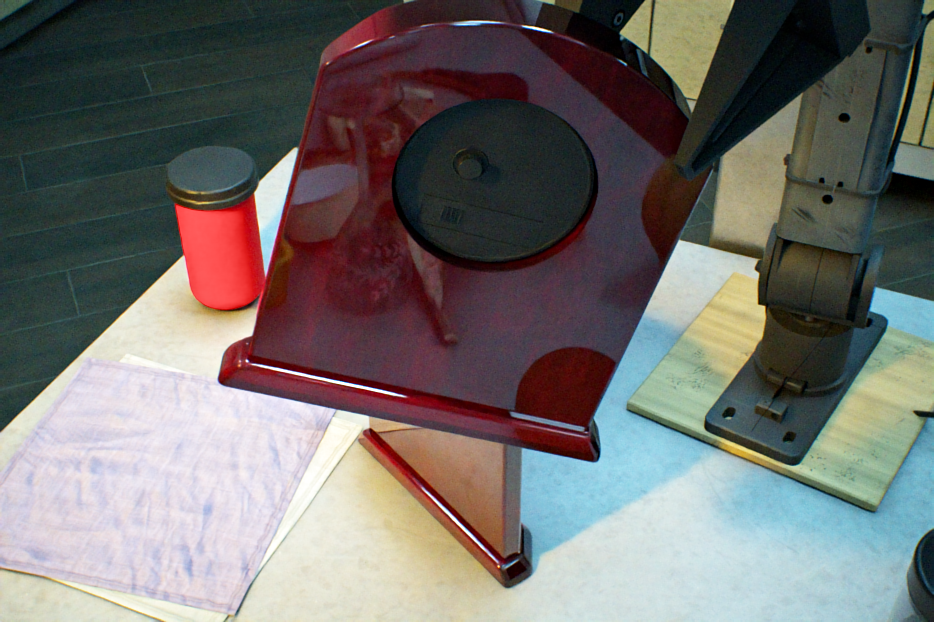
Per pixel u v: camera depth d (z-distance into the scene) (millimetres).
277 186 1233
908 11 773
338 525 904
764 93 504
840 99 821
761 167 1099
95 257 2490
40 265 2471
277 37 3188
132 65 3079
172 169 1019
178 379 1018
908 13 774
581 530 900
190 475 938
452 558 881
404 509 915
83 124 2871
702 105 485
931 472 942
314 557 882
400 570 873
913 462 950
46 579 867
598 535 897
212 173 1015
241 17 3272
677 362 1022
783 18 458
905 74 808
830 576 868
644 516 910
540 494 926
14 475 937
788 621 840
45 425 978
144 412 989
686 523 905
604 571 872
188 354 1045
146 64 3083
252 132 2843
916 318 1079
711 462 950
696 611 846
